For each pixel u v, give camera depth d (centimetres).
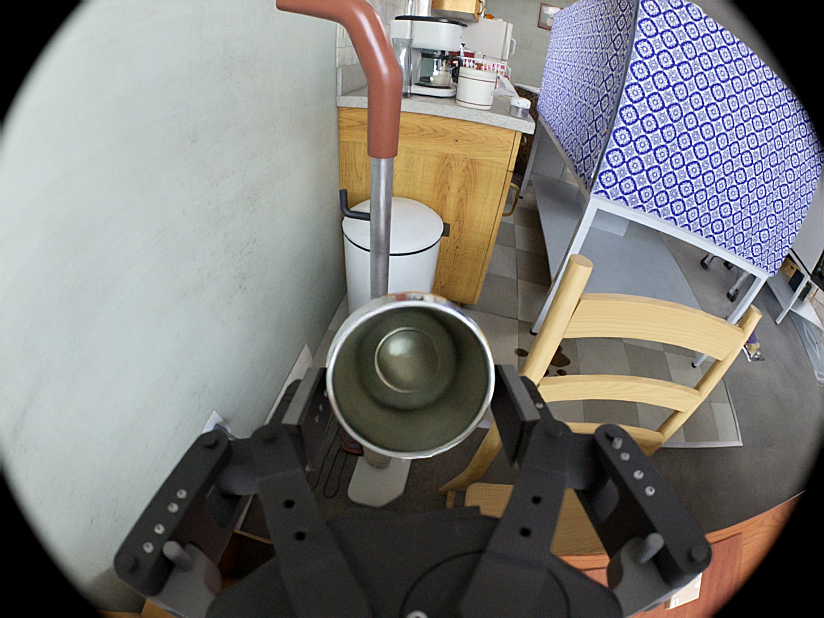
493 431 48.9
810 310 158.6
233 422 75.2
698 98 56.8
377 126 28.1
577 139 107.8
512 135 89.6
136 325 40.7
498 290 165.5
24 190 15.3
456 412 15.6
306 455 9.6
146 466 42.5
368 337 21.6
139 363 42.0
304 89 72.9
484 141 93.4
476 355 15.4
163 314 47.1
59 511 18.4
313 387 11.0
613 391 42.7
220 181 54.8
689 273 201.4
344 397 14.7
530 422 9.1
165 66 30.6
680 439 103.2
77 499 23.5
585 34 91.1
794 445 79.0
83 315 29.3
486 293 163.2
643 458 6.6
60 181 20.9
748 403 111.6
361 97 90.2
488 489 56.4
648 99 65.0
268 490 6.0
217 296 62.7
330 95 88.0
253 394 84.8
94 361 31.8
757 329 159.7
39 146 15.5
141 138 32.7
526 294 165.1
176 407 52.5
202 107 42.7
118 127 27.6
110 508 30.6
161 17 24.1
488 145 93.9
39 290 20.8
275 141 69.1
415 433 15.3
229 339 69.8
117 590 23.3
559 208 192.8
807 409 94.6
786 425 92.5
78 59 15.0
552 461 7.3
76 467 25.3
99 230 30.1
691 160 71.3
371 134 28.9
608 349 141.0
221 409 69.2
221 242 60.3
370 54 23.2
